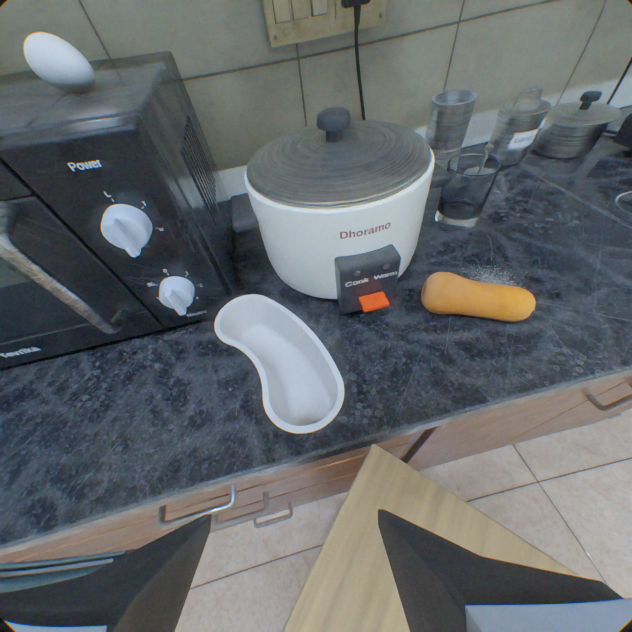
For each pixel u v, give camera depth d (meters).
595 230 0.459
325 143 0.335
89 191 0.252
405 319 0.391
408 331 0.378
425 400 0.318
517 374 0.325
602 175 0.550
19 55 0.428
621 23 0.575
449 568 0.070
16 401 0.376
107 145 0.230
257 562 0.887
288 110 0.548
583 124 0.545
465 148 0.688
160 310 0.378
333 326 0.396
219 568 0.889
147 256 0.313
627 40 0.602
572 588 0.064
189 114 0.435
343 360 0.361
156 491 0.290
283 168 0.318
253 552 0.902
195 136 0.425
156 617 0.070
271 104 0.535
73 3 0.404
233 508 0.609
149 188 0.261
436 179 0.370
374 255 0.325
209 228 0.374
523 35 0.552
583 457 0.971
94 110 0.255
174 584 0.079
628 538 0.841
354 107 0.570
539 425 0.714
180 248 0.315
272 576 0.863
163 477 0.297
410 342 0.367
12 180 0.236
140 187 0.258
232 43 0.464
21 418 0.360
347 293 0.345
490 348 0.349
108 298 0.344
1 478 0.317
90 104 0.269
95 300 0.342
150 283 0.341
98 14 0.416
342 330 0.390
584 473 0.943
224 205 0.536
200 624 0.822
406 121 0.613
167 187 0.264
